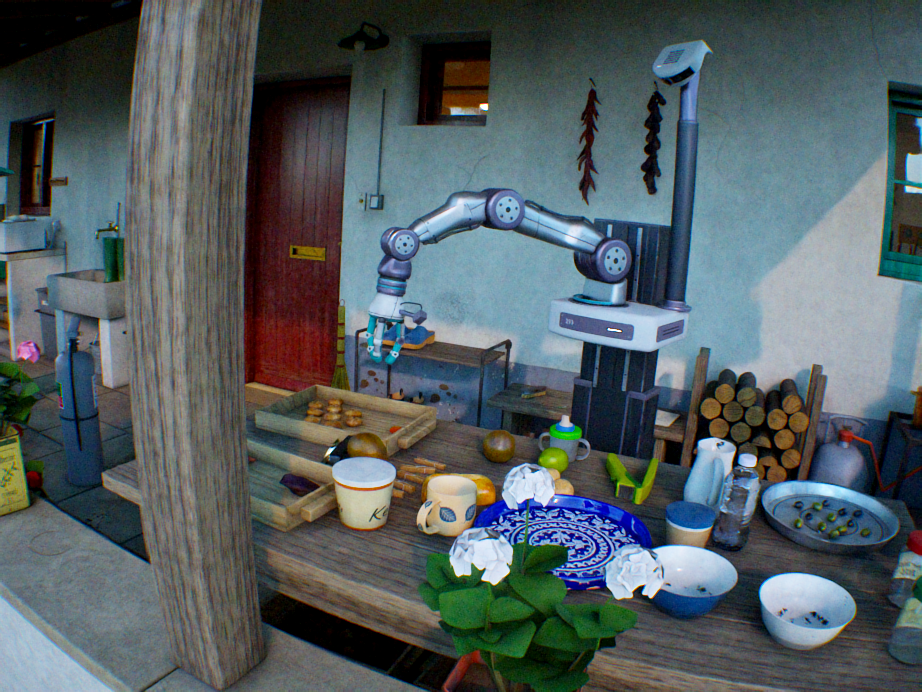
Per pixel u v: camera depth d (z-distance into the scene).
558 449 1.375
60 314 4.284
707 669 0.751
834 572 0.973
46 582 1.022
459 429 1.643
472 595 0.657
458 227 1.334
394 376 3.640
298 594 1.105
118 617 0.976
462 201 1.313
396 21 3.276
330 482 1.179
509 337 3.319
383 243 1.301
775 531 1.137
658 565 0.579
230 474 0.834
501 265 3.272
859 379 2.626
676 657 0.781
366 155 3.486
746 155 2.693
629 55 2.825
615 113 2.907
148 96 0.694
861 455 2.457
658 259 1.556
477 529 0.591
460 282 3.380
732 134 2.701
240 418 0.842
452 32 3.167
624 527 1.133
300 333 4.321
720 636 0.822
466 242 3.329
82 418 2.631
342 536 1.075
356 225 3.585
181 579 0.815
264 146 4.209
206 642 0.823
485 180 3.231
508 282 3.273
